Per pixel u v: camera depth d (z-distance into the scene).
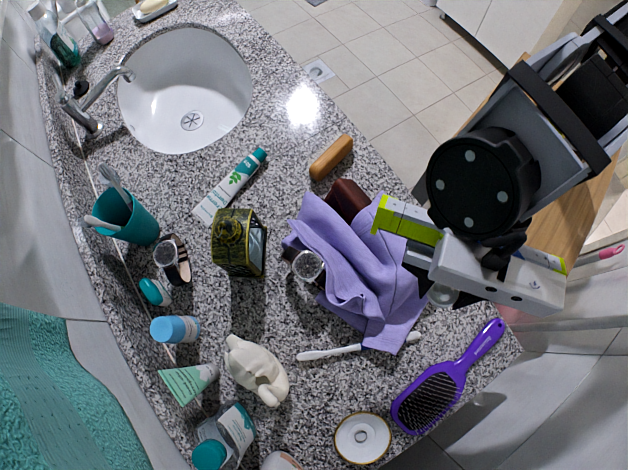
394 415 0.445
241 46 0.658
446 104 1.605
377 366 0.478
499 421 0.490
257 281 0.517
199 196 0.559
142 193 0.563
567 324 0.534
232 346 0.458
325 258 0.460
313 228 0.527
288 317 0.501
